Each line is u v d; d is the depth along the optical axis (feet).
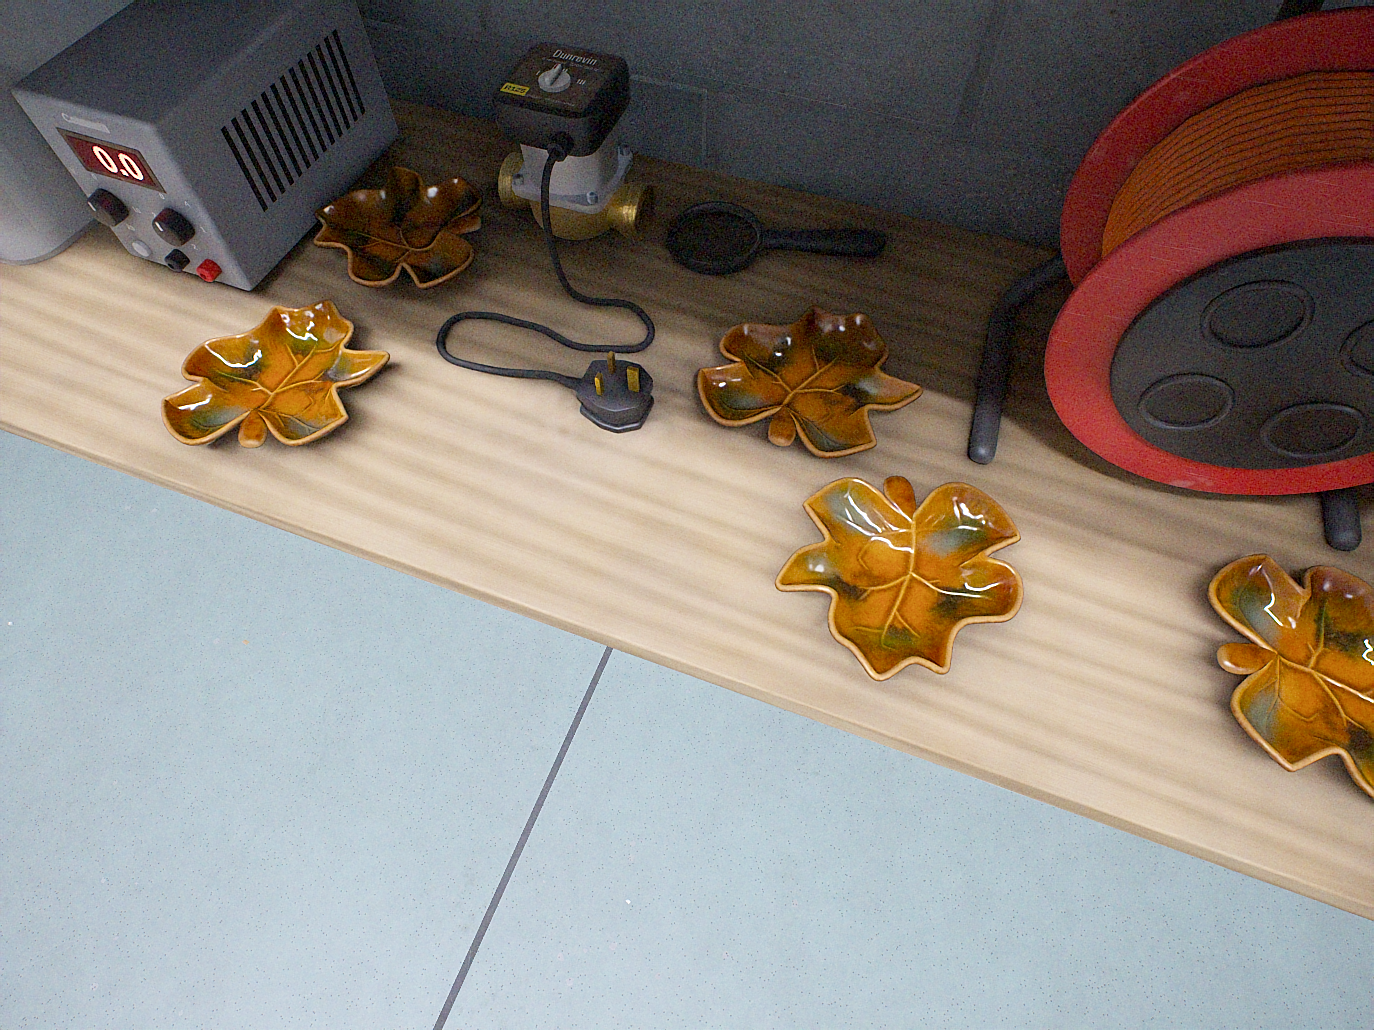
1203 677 1.659
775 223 2.408
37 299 2.272
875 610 1.719
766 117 2.421
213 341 2.061
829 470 1.939
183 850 2.001
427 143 2.631
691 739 2.131
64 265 2.344
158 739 2.147
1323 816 1.515
